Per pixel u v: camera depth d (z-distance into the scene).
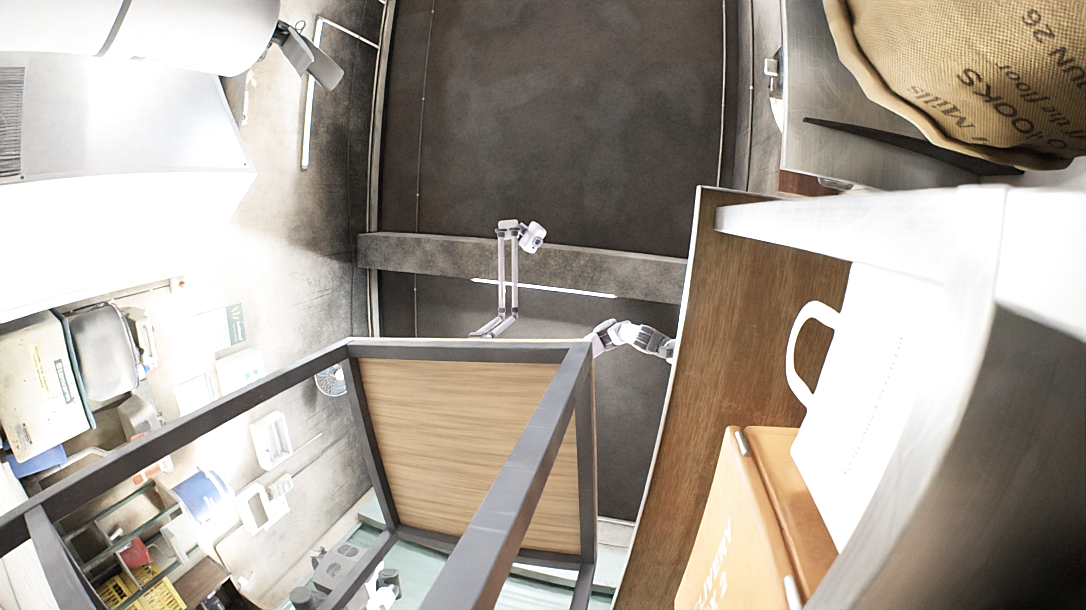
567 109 2.969
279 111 2.174
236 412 0.544
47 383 0.656
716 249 0.612
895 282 0.217
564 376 0.573
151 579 1.150
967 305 0.085
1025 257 0.058
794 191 1.148
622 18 2.662
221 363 1.986
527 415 0.800
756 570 0.278
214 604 1.582
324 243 2.910
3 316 0.351
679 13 2.537
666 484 0.733
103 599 0.916
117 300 1.312
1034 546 0.073
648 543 0.779
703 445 0.695
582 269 2.875
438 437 0.875
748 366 0.641
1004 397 0.075
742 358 0.641
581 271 2.880
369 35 2.811
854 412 0.245
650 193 2.975
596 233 3.158
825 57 0.493
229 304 2.086
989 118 0.184
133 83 0.532
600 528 3.625
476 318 3.605
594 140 2.981
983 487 0.082
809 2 0.470
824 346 0.596
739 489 0.383
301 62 0.548
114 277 0.660
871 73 0.265
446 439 0.870
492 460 0.851
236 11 0.375
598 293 2.887
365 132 3.126
